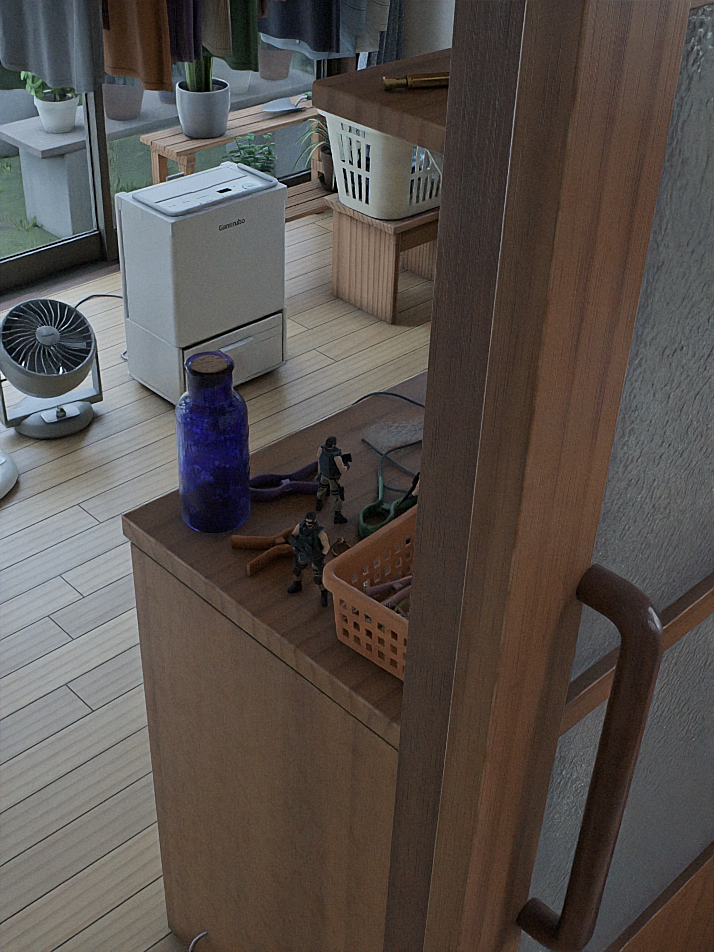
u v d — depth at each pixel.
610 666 0.764
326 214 3.983
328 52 2.796
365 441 1.478
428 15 3.836
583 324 0.544
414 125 0.813
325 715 1.185
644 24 0.476
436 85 0.863
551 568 0.629
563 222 0.497
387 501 1.386
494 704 0.653
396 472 1.435
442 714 0.913
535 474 0.573
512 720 0.679
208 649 1.315
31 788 1.970
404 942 1.098
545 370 0.538
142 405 2.961
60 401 2.876
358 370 3.139
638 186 0.526
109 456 2.774
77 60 2.287
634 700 0.667
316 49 2.691
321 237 3.828
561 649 0.684
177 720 1.449
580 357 0.555
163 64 2.394
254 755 1.333
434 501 0.823
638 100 0.497
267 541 1.298
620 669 0.664
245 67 2.548
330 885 1.321
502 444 0.569
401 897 1.069
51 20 2.333
